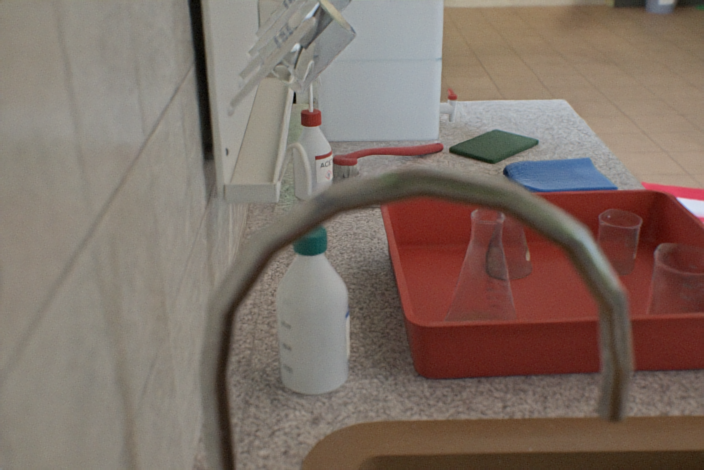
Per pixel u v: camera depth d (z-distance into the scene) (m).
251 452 0.785
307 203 0.447
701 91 5.086
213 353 0.481
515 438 0.791
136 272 0.565
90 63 0.468
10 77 0.353
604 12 7.396
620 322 0.478
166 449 0.654
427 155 1.519
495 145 1.537
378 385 0.879
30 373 0.369
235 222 1.122
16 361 0.354
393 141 1.591
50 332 0.395
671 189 3.109
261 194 0.867
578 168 1.389
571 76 5.443
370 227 1.238
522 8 7.621
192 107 0.799
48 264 0.394
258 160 0.977
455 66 5.715
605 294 0.470
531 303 1.026
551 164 1.401
